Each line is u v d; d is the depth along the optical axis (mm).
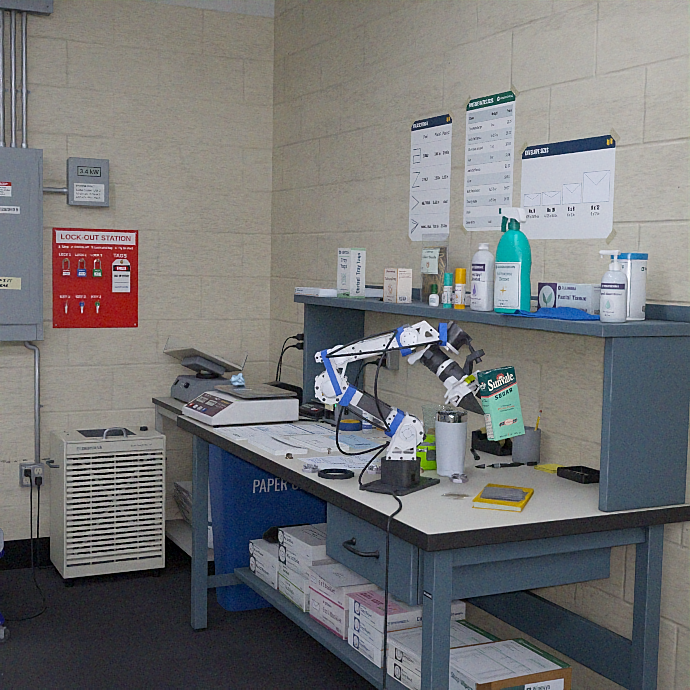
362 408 2723
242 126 4980
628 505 2555
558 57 3082
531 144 3206
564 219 3068
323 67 4525
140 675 3519
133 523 4519
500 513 2496
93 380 4765
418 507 2539
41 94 4567
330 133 4473
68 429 4656
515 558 2475
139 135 4769
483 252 2990
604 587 2937
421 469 2953
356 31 4241
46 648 3742
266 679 3508
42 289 4538
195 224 4917
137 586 4465
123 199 4760
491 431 2664
